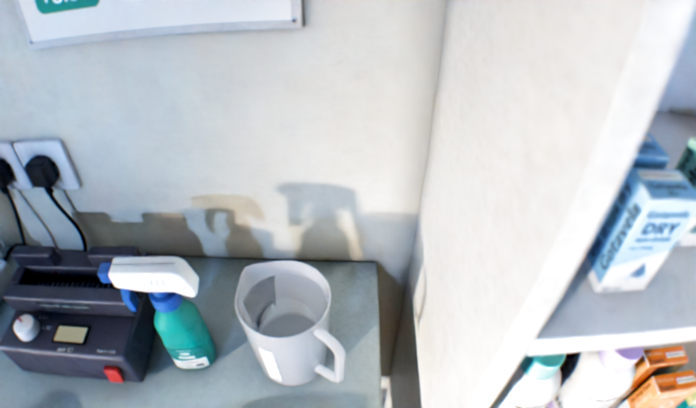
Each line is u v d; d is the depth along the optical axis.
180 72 0.453
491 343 0.261
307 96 0.471
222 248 0.645
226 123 0.497
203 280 0.621
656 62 0.121
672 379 0.394
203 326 0.487
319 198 0.571
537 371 0.363
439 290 0.430
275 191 0.565
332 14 0.408
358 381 0.505
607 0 0.131
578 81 0.157
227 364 0.521
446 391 0.374
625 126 0.138
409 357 0.621
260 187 0.562
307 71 0.451
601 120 0.142
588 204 0.164
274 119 0.492
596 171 0.152
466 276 0.330
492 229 0.270
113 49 0.433
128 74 0.454
